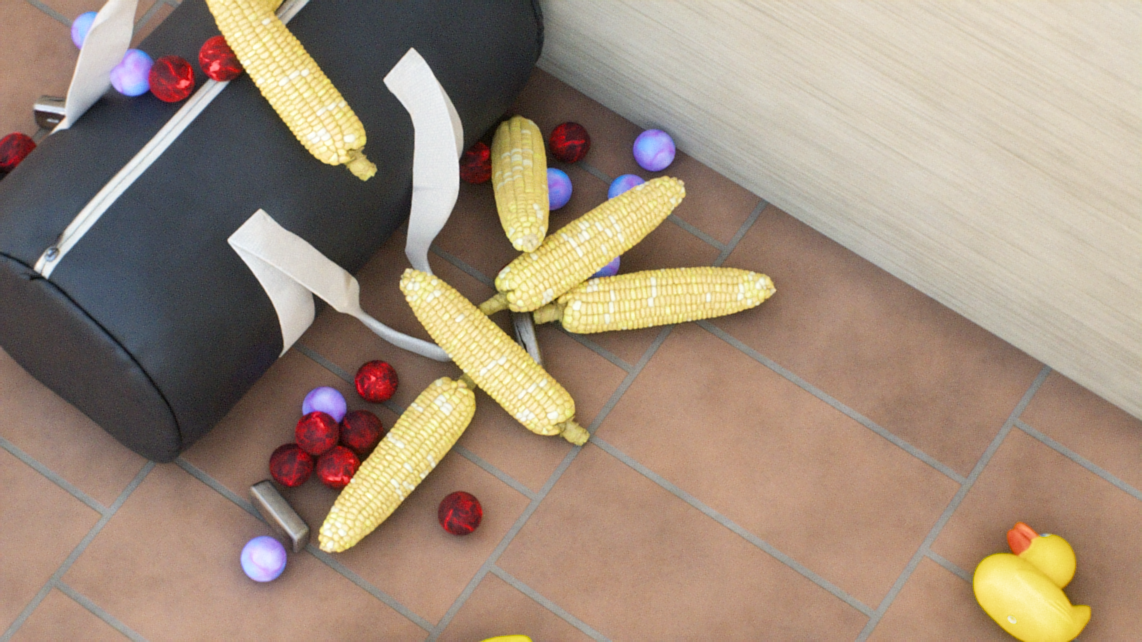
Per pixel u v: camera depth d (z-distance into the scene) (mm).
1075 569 2142
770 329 2246
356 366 2238
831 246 2281
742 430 2204
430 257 2284
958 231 2143
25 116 2356
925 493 2175
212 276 2048
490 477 2189
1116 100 1867
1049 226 2052
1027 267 2121
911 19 1945
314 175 2090
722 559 2152
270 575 2129
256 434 2211
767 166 2254
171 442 2104
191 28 2122
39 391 2233
